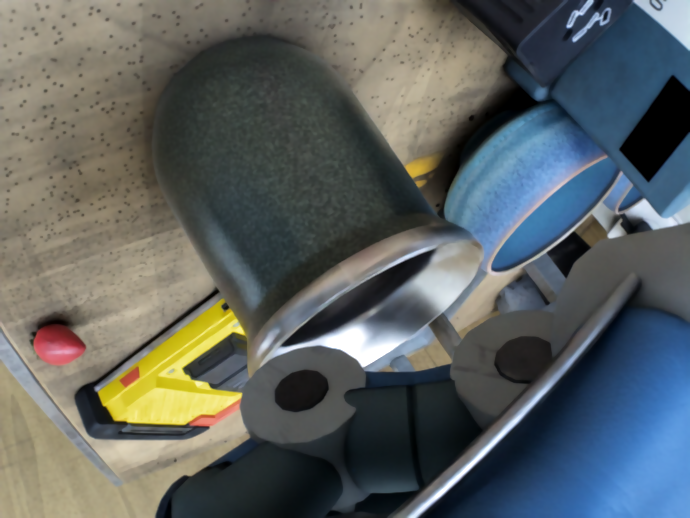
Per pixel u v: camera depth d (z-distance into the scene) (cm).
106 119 17.3
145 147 19.5
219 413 41.6
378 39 21.5
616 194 38.6
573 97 24.4
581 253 63.7
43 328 23.4
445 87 27.0
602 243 6.6
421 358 83.7
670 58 18.9
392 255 12.7
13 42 12.5
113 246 23.1
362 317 19.5
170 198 17.0
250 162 14.6
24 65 13.4
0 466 57.2
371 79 23.5
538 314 9.7
